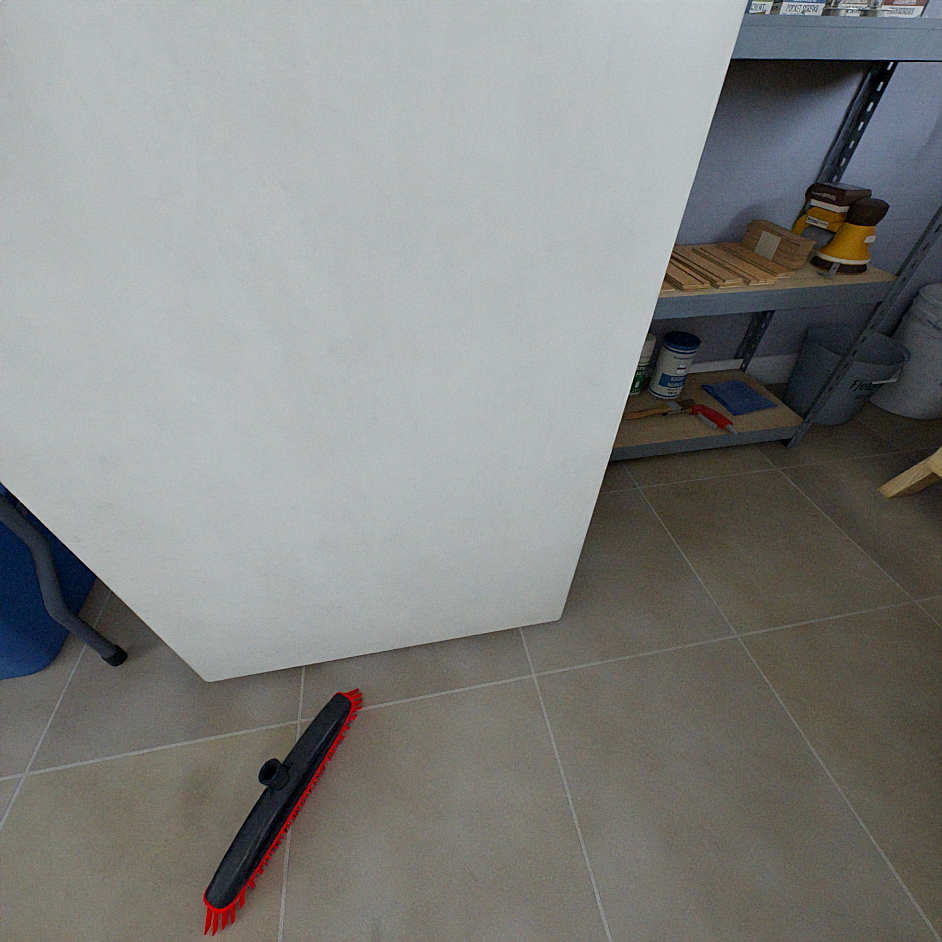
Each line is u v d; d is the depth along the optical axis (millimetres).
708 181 1154
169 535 548
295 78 291
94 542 533
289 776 676
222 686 857
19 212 312
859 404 1426
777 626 954
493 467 573
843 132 1127
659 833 696
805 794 734
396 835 693
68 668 881
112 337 379
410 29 286
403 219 359
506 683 864
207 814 711
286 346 413
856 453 1383
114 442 447
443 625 835
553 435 554
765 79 1025
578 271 416
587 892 646
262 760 766
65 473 461
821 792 736
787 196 1219
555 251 399
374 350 432
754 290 996
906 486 1186
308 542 605
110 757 769
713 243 1259
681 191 384
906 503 1226
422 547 660
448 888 648
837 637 937
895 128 1151
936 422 1506
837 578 1045
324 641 793
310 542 606
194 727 804
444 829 698
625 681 868
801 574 1052
